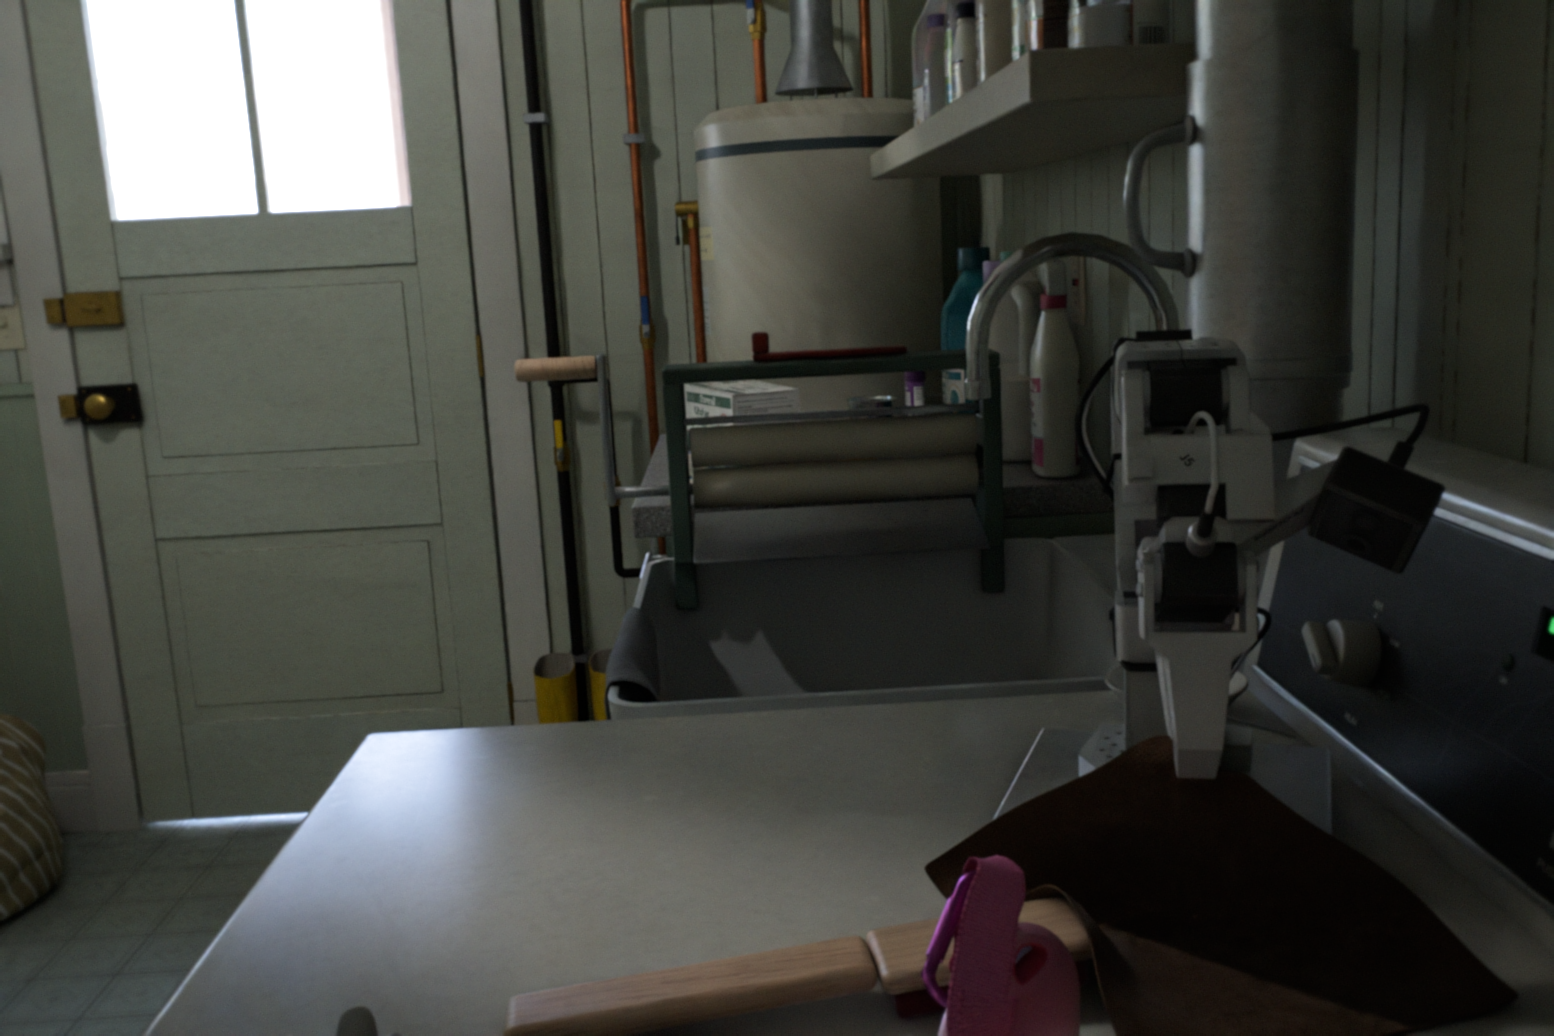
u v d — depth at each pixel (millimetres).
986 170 2231
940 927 407
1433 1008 552
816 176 2469
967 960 399
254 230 2954
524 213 2986
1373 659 766
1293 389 961
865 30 2635
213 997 611
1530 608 640
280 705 3160
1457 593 702
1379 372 1057
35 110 2892
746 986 562
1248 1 927
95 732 3137
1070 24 1173
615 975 613
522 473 3070
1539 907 601
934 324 2637
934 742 876
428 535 3099
